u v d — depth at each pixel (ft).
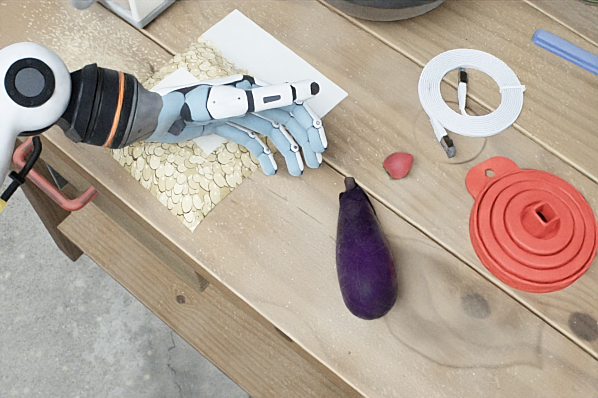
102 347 4.691
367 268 2.002
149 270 4.381
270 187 2.267
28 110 1.707
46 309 4.795
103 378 4.599
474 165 2.322
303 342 2.048
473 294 2.123
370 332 2.065
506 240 2.123
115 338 4.721
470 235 2.201
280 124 2.188
